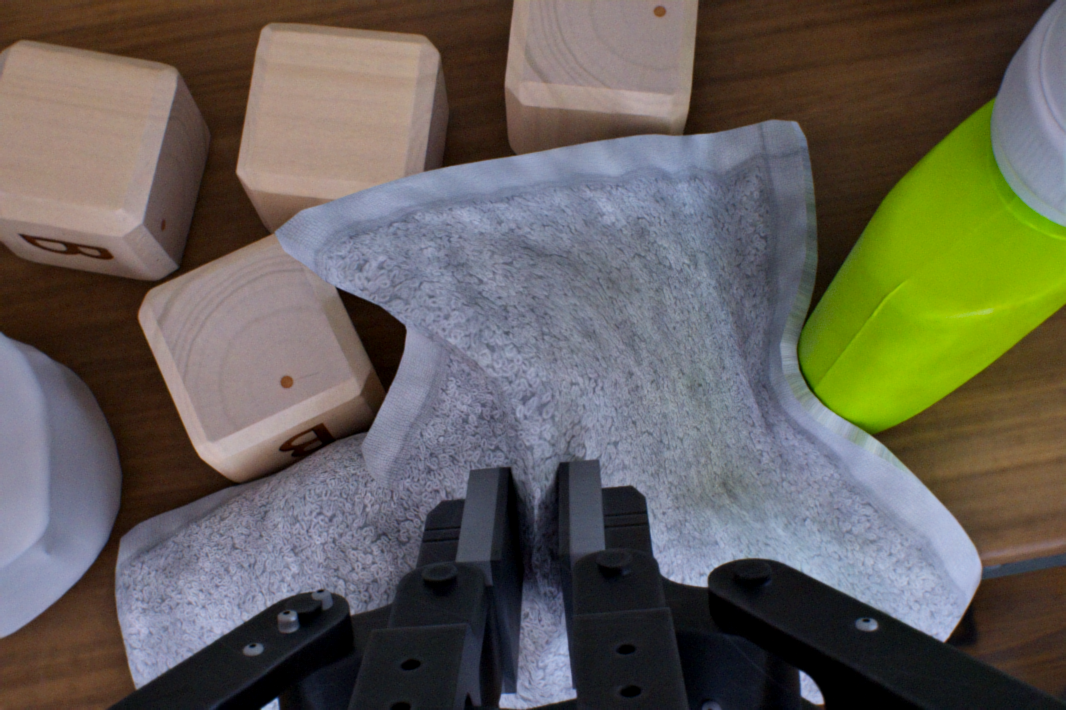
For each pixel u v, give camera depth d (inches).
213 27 15.74
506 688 8.37
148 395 14.71
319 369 12.91
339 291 14.96
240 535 12.96
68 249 14.32
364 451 12.16
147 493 14.45
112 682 13.99
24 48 13.78
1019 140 9.30
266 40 13.84
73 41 15.73
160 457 14.55
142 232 13.65
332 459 12.83
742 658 7.40
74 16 15.80
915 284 10.25
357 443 12.98
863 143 15.27
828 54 15.54
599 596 7.50
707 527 11.23
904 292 10.30
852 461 13.54
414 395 12.12
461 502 9.27
